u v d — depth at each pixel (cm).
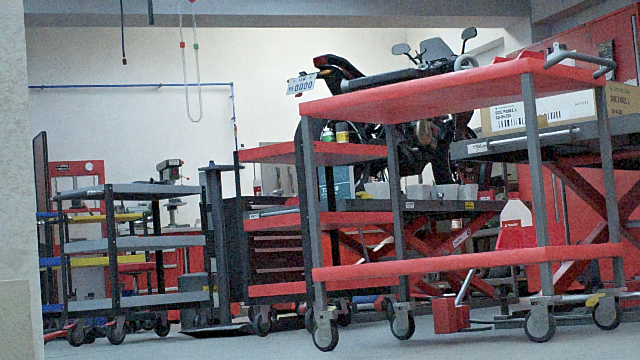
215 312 899.2
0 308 174.4
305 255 571.9
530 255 361.0
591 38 918.7
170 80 1174.4
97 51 1151.4
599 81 400.5
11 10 179.9
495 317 472.3
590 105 448.9
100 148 1142.1
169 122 1169.4
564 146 505.7
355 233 1154.1
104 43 1154.8
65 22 929.2
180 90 1177.0
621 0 961.3
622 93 458.4
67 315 675.4
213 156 1181.7
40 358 175.8
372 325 630.0
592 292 694.2
